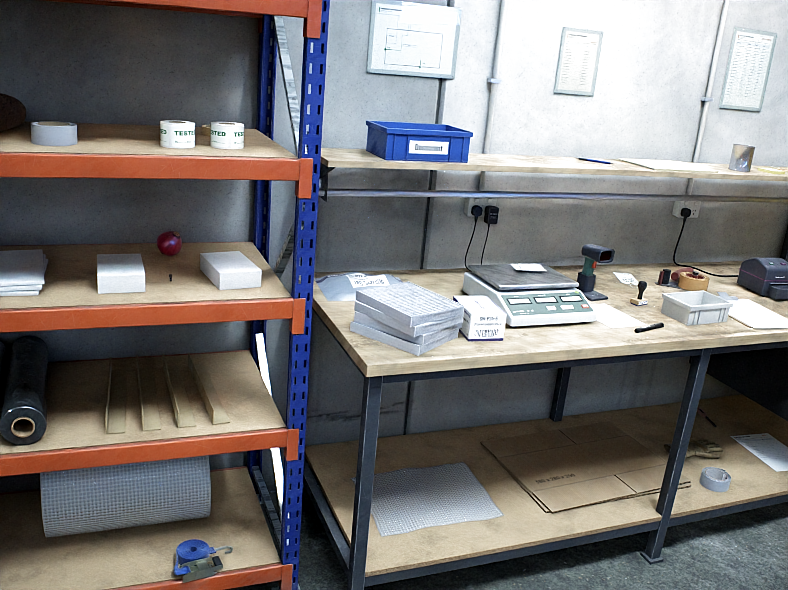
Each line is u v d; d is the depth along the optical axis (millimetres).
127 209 2382
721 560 2744
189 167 1821
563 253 3053
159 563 2269
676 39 2911
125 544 2337
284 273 2648
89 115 2250
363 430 2068
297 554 2322
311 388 2839
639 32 2841
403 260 2800
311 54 1836
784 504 3144
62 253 2241
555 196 2730
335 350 2822
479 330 2175
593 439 3113
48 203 2290
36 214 2288
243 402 2296
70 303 1857
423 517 2522
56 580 2152
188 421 2147
